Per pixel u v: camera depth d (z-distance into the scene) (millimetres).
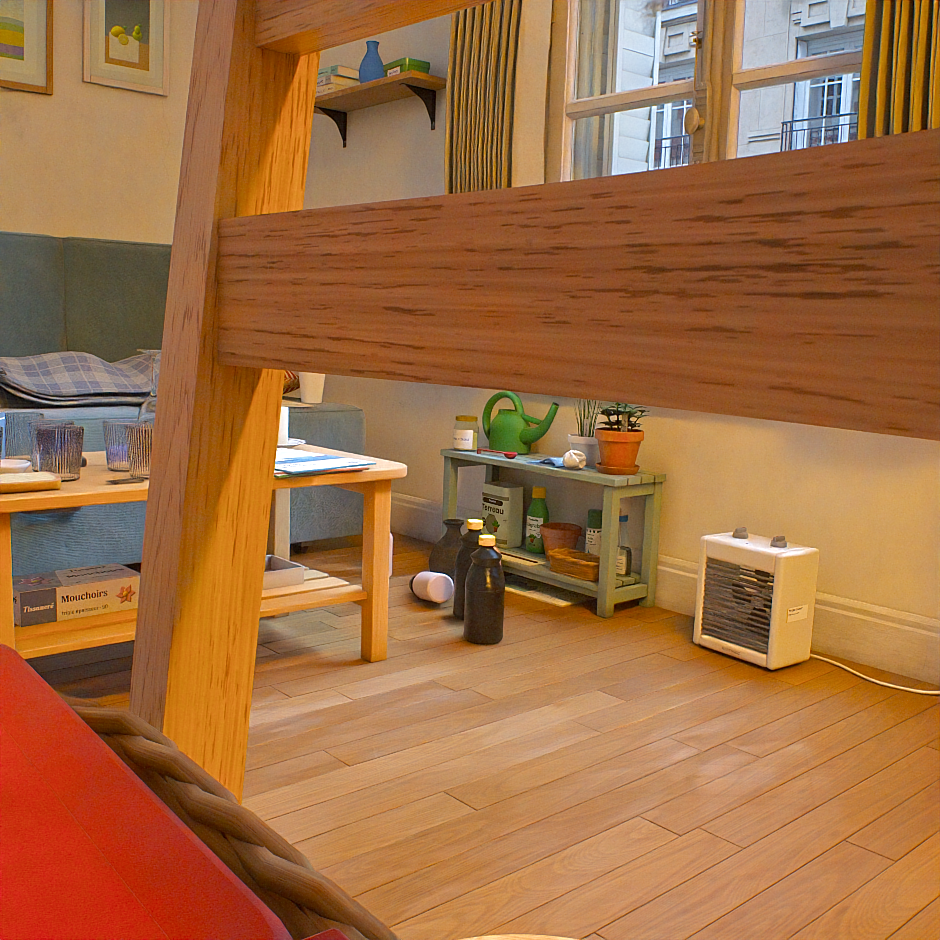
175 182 3498
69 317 3100
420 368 275
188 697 360
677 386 209
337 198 3481
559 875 1246
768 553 2031
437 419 3151
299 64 354
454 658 2071
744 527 2168
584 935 1119
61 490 1567
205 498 354
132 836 156
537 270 241
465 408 3048
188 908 137
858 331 172
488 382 256
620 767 1570
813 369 181
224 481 358
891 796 1491
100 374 2689
